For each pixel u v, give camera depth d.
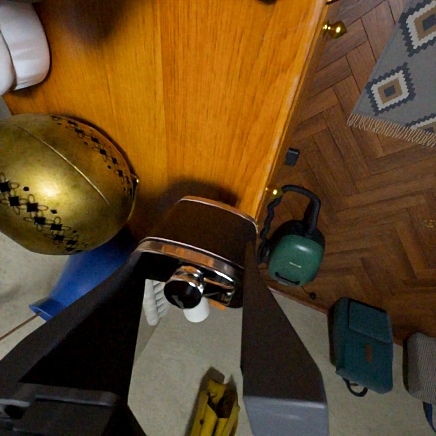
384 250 1.200
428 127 0.817
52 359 0.090
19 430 0.067
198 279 0.120
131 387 1.276
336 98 0.871
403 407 1.337
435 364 1.341
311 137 0.992
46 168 0.199
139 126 0.260
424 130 0.828
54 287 0.344
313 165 1.065
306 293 1.636
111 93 0.247
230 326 1.551
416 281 1.244
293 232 1.181
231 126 0.218
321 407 0.056
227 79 0.193
